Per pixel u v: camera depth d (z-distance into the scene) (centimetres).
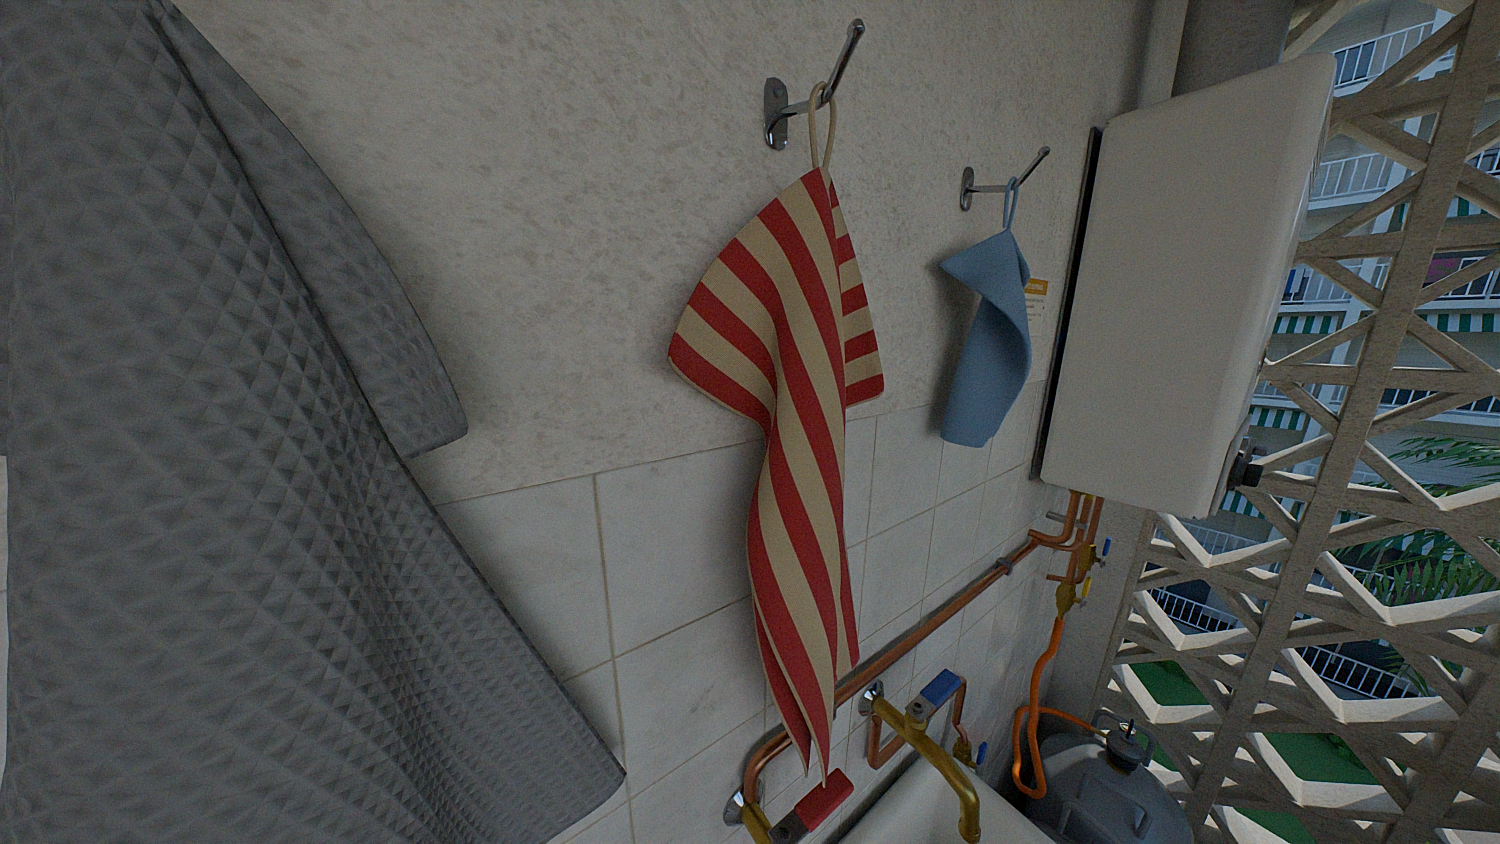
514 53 18.7
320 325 13.5
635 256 23.8
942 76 36.5
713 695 35.3
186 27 10.7
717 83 24.6
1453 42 61.7
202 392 11.0
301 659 12.8
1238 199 47.1
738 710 37.7
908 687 59.4
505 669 21.0
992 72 41.0
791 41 26.9
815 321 24.8
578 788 25.4
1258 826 99.9
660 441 27.2
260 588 12.0
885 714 49.6
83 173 9.7
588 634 27.0
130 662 10.5
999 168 45.3
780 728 42.2
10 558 9.8
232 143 11.8
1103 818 87.9
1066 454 65.8
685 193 24.8
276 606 12.3
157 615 10.7
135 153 10.1
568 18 19.6
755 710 39.2
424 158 17.6
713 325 24.9
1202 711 99.0
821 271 24.8
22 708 10.0
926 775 61.3
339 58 15.6
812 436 25.3
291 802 12.9
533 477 23.0
